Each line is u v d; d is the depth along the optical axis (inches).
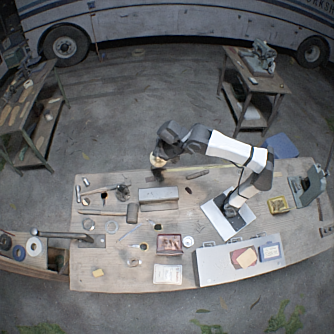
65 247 64.45
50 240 65.33
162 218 38.18
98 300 55.43
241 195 29.68
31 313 49.10
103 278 31.96
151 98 103.51
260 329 48.63
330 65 152.13
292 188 40.46
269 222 37.31
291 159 45.37
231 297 56.20
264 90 64.65
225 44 143.42
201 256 29.42
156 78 113.26
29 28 88.87
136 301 56.04
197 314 53.65
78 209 37.92
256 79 67.89
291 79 121.76
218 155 24.42
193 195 40.62
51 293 54.81
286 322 48.20
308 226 36.25
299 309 50.27
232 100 92.10
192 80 112.52
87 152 85.76
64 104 103.23
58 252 62.98
